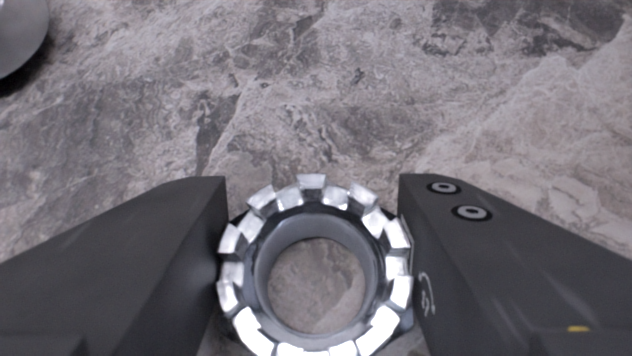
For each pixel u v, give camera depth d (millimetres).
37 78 155
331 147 141
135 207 93
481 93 148
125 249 75
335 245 128
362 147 141
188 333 79
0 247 131
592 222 129
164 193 101
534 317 56
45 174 140
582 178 135
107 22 164
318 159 140
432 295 82
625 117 143
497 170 137
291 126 145
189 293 80
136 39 160
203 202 95
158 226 84
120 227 84
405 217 106
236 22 163
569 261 69
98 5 167
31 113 149
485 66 152
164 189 104
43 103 150
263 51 157
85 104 150
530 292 61
